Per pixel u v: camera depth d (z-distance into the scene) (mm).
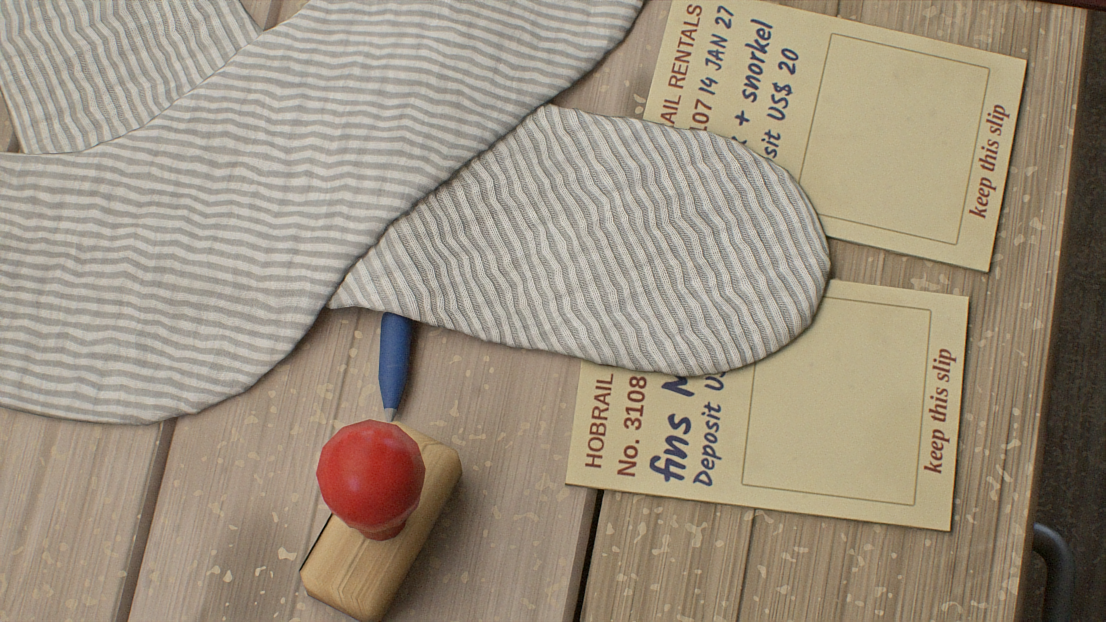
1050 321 763
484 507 743
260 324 757
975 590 733
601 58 793
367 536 717
